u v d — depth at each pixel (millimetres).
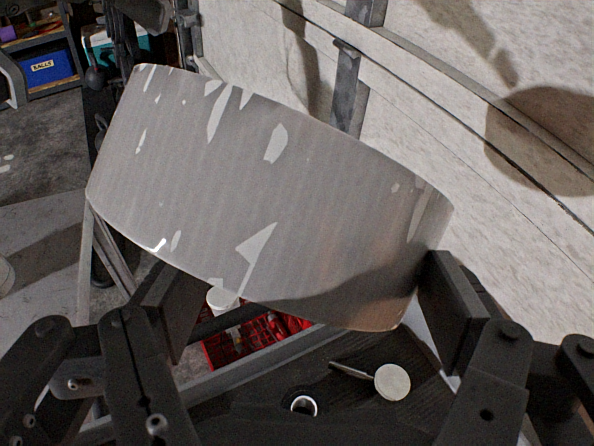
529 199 379
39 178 1850
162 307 87
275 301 90
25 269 574
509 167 390
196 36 1457
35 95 2366
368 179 89
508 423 50
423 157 559
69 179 1852
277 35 857
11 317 512
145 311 88
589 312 370
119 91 2229
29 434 59
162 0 174
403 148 595
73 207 678
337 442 55
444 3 415
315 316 94
